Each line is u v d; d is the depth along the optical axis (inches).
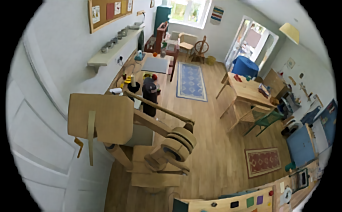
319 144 43.76
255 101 69.56
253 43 172.53
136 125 41.81
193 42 135.63
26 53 6.48
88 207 26.59
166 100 93.95
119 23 36.70
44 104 13.77
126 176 55.61
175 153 13.74
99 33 27.10
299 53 76.41
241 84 76.81
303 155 56.12
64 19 11.97
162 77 55.19
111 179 52.44
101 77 36.77
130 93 20.42
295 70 88.96
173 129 16.23
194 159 68.42
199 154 70.90
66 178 19.16
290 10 21.66
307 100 70.87
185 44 129.60
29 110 9.82
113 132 10.20
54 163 15.87
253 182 60.21
